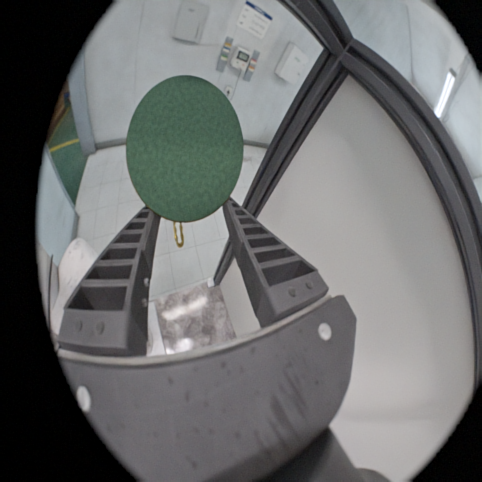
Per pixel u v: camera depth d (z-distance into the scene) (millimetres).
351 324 58
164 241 1201
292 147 197
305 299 68
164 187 80
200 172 98
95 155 866
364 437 129
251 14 968
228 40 1132
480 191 1039
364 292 149
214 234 1560
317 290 74
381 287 132
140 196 69
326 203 180
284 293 67
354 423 151
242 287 415
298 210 218
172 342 402
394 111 80
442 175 58
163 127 74
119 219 953
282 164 216
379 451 96
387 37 1422
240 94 1816
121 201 1017
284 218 244
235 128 115
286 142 180
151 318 381
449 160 53
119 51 455
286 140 180
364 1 880
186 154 89
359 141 134
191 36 854
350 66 98
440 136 53
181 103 81
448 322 65
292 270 93
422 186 89
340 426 175
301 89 148
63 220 348
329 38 84
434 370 68
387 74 74
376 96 100
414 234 101
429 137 64
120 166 1104
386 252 126
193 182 95
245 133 2440
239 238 91
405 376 98
